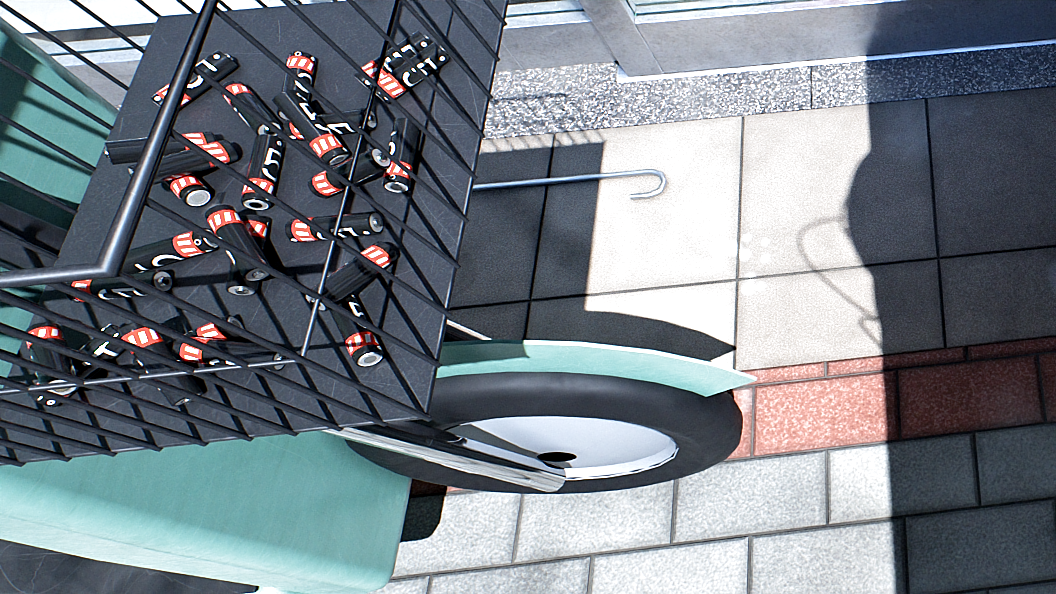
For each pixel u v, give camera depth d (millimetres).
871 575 1132
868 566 1137
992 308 1299
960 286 1315
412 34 592
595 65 1494
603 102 1460
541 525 1158
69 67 1366
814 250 1340
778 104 1460
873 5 1395
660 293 1308
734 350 1273
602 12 1340
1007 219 1366
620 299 1303
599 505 1169
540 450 969
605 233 1351
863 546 1149
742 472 1190
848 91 1473
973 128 1442
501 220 1360
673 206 1373
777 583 1127
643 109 1454
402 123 560
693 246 1342
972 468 1195
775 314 1293
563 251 1337
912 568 1136
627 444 1009
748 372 1253
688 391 937
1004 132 1438
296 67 580
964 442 1211
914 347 1271
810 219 1364
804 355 1265
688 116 1449
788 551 1145
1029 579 1133
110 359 499
